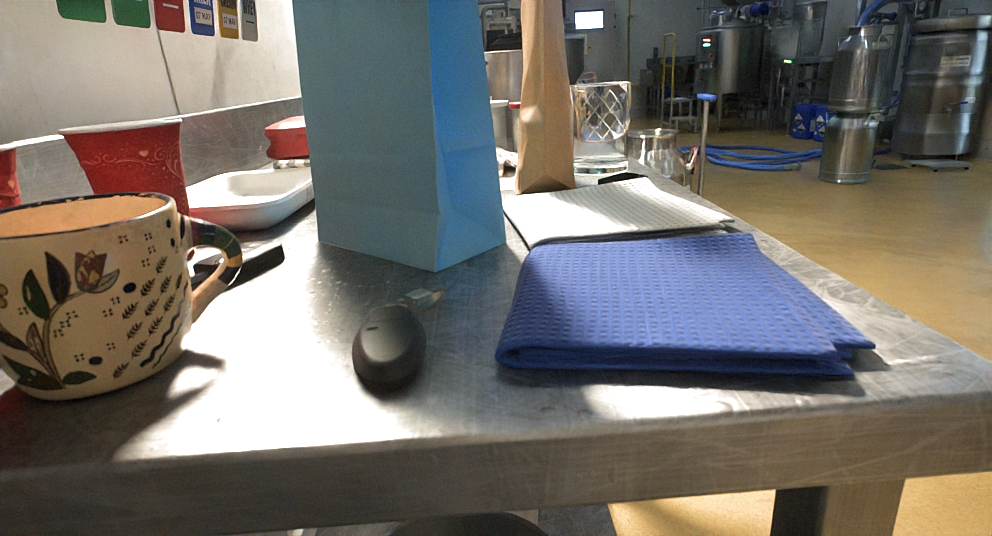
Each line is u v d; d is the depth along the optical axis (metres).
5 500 0.210
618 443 0.214
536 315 0.279
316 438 0.215
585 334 0.259
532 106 0.556
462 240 0.407
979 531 1.210
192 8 0.760
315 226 0.524
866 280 2.521
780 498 0.301
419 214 0.388
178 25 0.728
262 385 0.255
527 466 0.215
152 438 0.222
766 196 4.068
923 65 4.646
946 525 1.230
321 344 0.291
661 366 0.245
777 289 0.294
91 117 0.616
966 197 3.709
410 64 0.358
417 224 0.390
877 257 2.781
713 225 0.414
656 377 0.241
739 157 5.463
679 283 0.311
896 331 0.266
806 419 0.214
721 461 0.219
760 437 0.216
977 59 4.450
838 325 0.259
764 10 6.942
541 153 0.554
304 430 0.221
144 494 0.212
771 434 0.216
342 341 0.293
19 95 0.522
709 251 0.355
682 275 0.322
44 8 0.560
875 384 0.226
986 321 2.092
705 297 0.292
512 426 0.215
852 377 0.232
